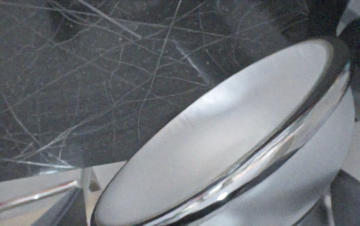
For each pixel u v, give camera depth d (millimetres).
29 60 237
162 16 237
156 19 238
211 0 238
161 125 264
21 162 261
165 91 255
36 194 926
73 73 244
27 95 245
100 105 253
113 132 261
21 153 259
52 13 229
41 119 252
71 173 1336
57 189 926
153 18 237
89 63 243
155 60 247
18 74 240
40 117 251
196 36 245
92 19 233
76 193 137
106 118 257
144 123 262
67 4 228
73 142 261
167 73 251
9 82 241
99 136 261
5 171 262
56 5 228
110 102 254
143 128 263
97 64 243
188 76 254
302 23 250
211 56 250
